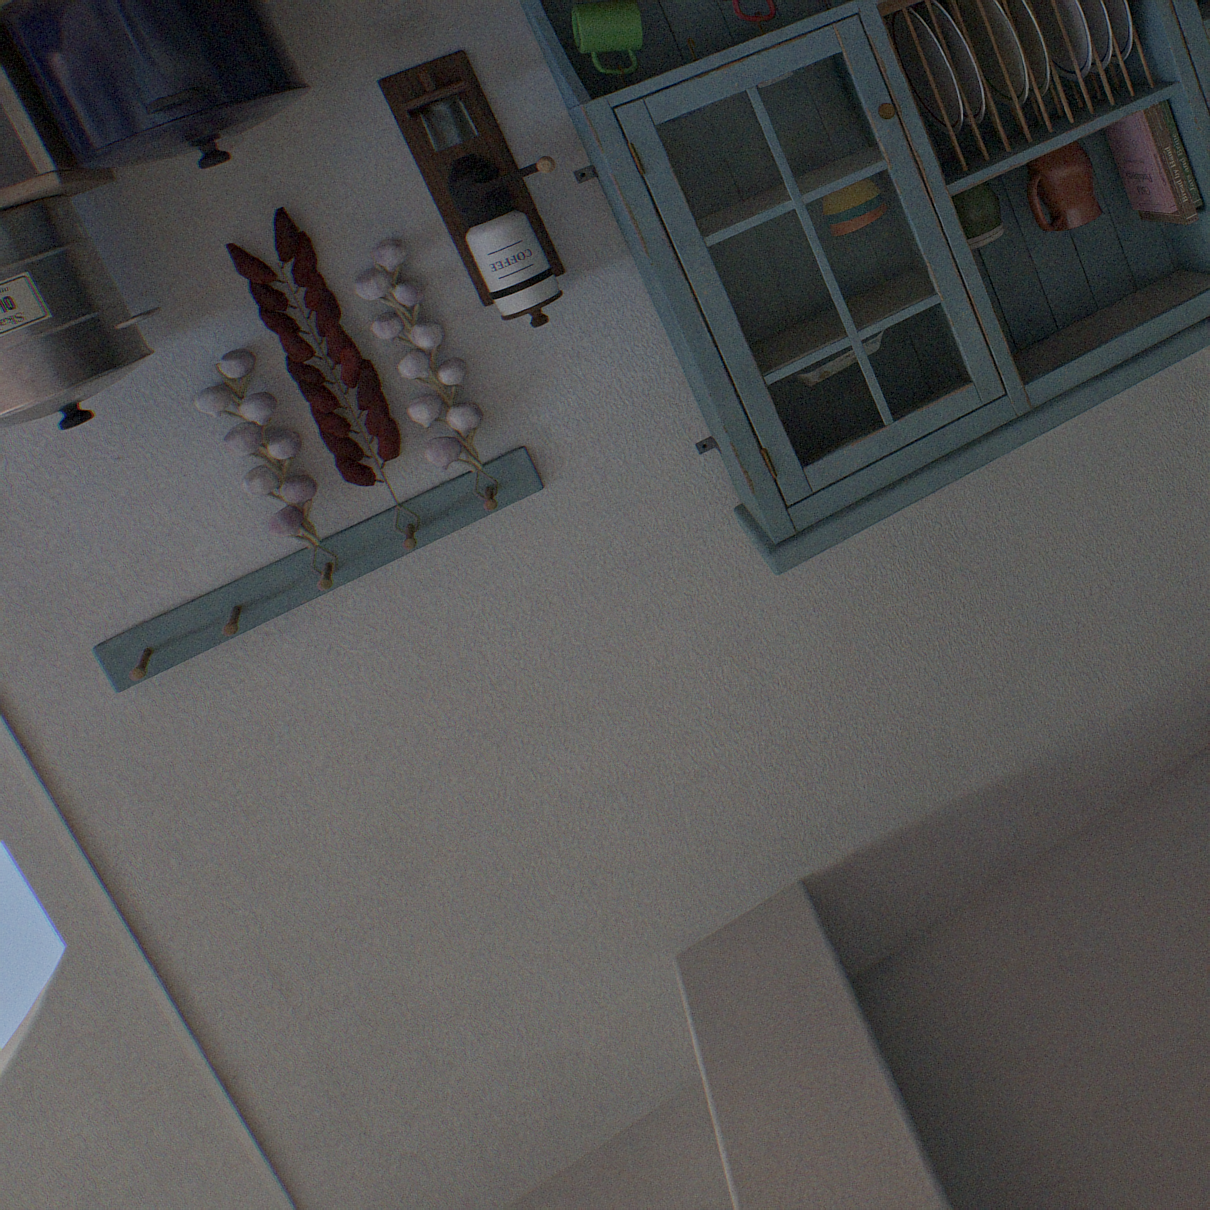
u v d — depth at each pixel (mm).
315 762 2069
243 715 2027
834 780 2400
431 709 2130
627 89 1918
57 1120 1963
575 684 2215
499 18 2110
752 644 2327
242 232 1990
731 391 2000
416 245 2083
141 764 1979
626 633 2242
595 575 2217
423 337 2040
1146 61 2361
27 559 1909
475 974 2180
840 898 2418
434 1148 2171
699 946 2307
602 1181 2197
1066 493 2548
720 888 2330
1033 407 2196
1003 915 2449
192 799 2007
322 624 2062
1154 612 2638
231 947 2039
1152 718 2651
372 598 2087
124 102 1610
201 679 2003
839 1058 1944
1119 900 2377
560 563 2194
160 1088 2013
